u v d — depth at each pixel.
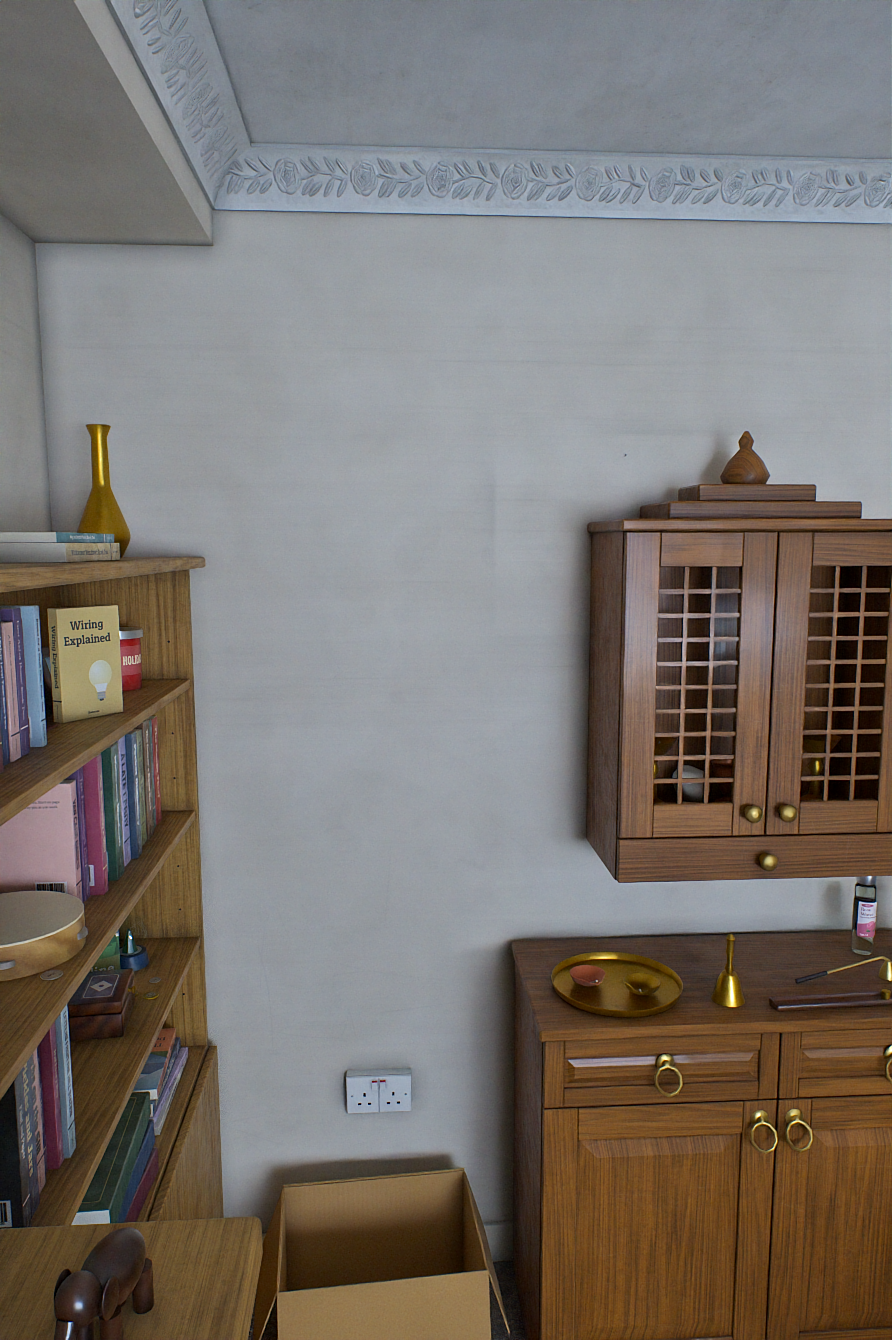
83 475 1.932
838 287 1.982
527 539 2.011
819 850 1.840
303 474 1.961
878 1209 1.831
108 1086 1.461
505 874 2.110
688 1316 1.835
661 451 2.004
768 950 2.059
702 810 1.813
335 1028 2.132
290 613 1.999
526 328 1.951
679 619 2.040
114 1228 0.788
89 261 1.878
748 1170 1.799
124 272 1.885
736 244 1.957
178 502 1.952
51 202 1.647
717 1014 1.779
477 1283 1.794
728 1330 1.851
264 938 2.092
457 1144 2.191
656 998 1.838
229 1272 0.740
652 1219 1.801
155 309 1.898
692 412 1.998
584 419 1.985
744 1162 1.796
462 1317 1.784
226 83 1.537
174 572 1.914
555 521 2.010
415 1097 2.168
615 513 2.016
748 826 1.824
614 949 2.066
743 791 1.813
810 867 1.844
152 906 2.006
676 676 2.057
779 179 1.900
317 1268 2.075
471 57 1.471
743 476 1.868
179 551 1.966
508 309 1.944
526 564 2.018
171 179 1.545
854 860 1.848
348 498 1.974
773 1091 1.779
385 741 2.050
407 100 1.613
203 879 2.065
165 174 1.524
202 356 1.916
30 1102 1.173
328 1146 2.170
